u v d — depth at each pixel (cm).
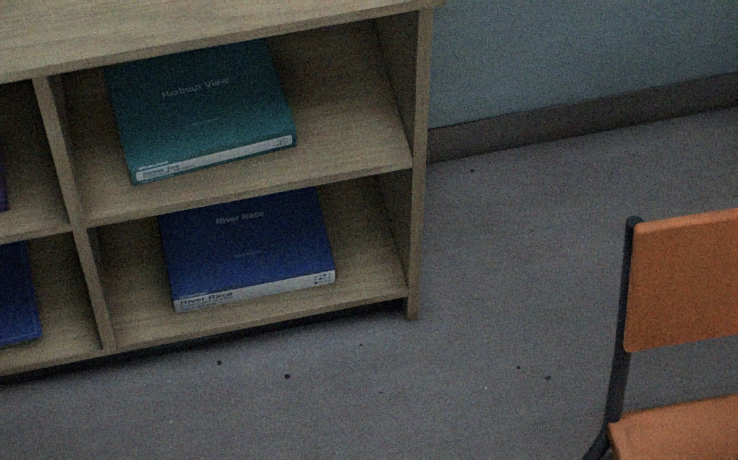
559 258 291.0
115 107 245.5
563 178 299.7
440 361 280.6
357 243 281.0
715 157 301.9
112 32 212.4
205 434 273.9
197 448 272.6
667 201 297.0
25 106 251.3
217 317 273.8
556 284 288.3
